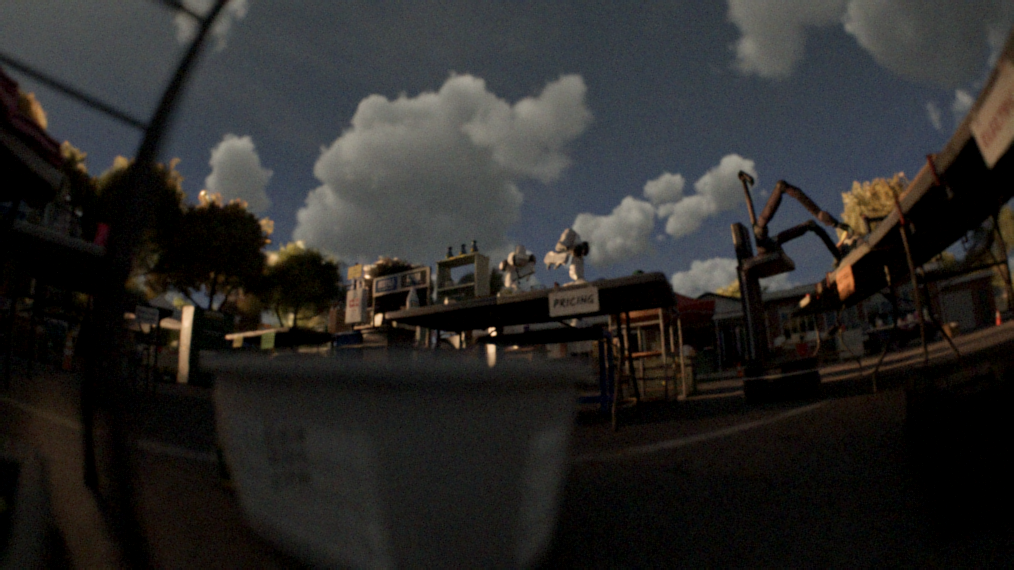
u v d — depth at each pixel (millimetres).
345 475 693
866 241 1322
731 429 1347
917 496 287
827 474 542
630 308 2410
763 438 1047
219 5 309
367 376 329
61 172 605
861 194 23071
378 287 3522
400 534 305
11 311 753
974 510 144
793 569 275
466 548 305
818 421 1100
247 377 426
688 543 427
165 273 25256
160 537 312
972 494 155
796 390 1985
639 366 4558
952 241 1105
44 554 118
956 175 622
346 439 338
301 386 371
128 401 154
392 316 2564
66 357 2478
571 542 493
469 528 307
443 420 307
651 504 627
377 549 316
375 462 320
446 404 308
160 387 3312
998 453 140
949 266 45162
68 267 138
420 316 2497
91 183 18156
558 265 2521
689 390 4149
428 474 304
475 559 308
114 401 143
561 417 461
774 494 532
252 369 389
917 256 1324
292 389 379
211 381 5298
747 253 2546
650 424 1880
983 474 150
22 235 104
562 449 471
